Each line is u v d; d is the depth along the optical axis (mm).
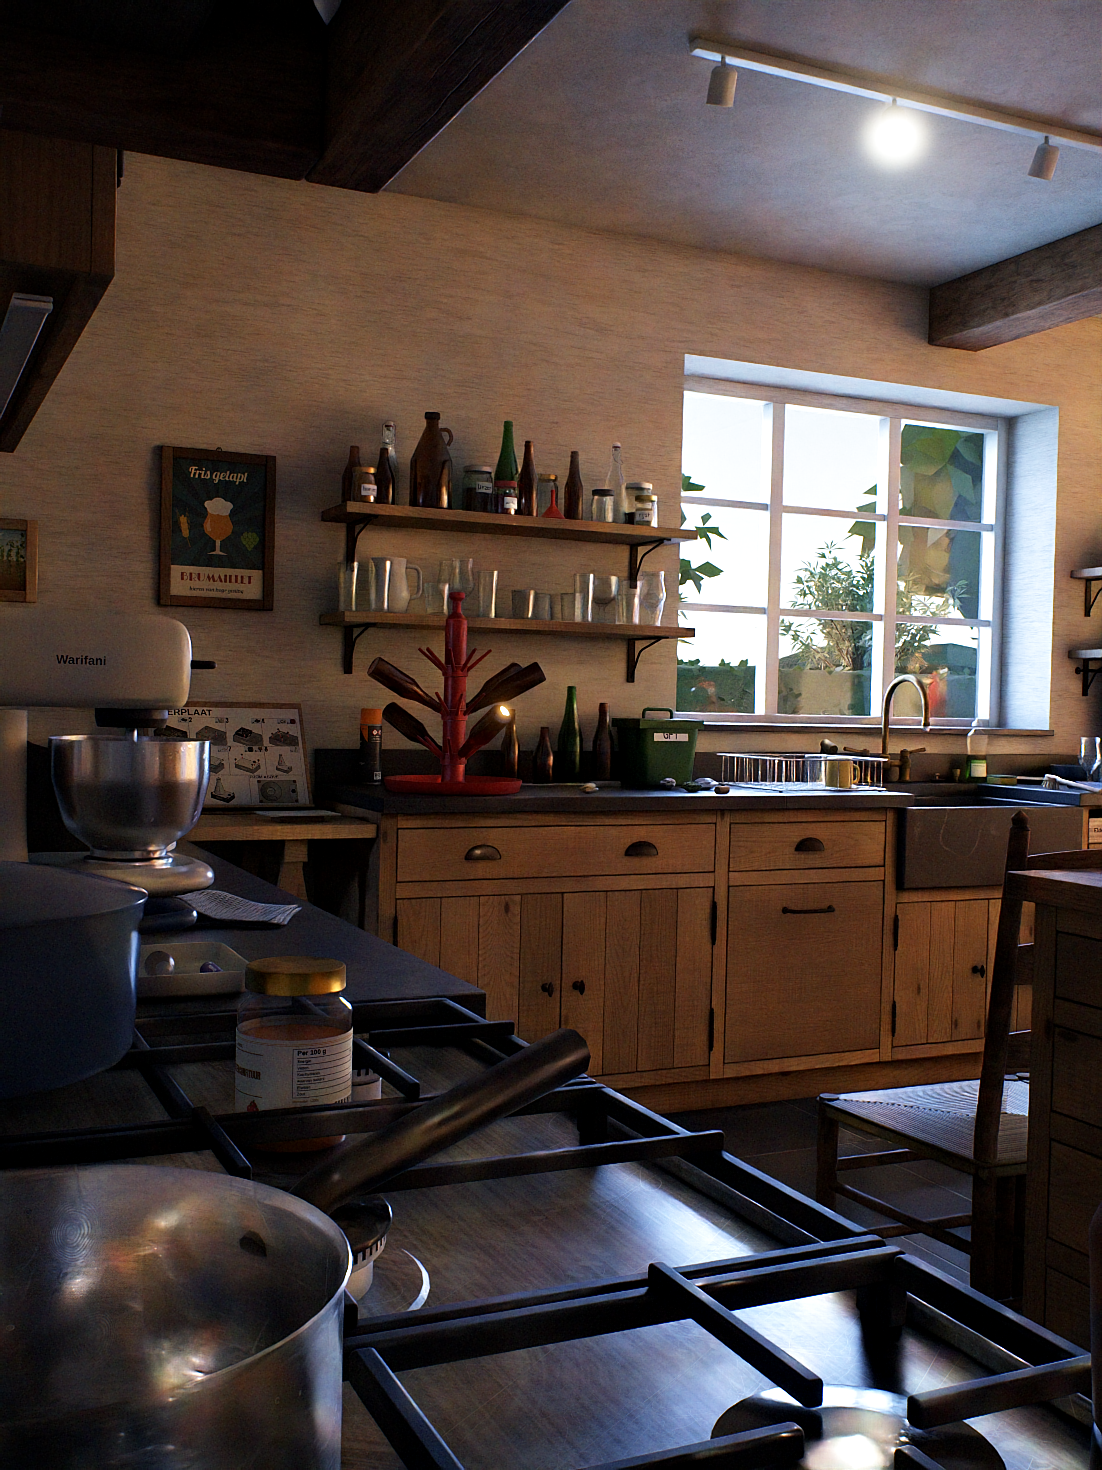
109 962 879
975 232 4477
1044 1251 2152
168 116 1146
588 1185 864
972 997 4487
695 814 4049
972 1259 2313
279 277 4113
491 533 4389
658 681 4671
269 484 4097
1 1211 452
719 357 4728
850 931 4285
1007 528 5580
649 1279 617
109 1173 460
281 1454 342
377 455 4251
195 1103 1017
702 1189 852
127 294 3940
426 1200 831
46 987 836
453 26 961
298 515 4158
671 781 4273
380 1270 721
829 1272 647
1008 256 4705
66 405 3883
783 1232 776
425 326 4301
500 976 3814
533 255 4440
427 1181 736
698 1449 465
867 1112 2561
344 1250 396
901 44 3225
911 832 4333
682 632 4415
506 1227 792
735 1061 4130
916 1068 4467
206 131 1159
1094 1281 261
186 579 4018
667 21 3142
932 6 3048
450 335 4335
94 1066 874
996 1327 599
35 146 1283
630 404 4596
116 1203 459
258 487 4094
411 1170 734
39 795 1967
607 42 3249
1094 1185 2065
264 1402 335
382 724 4284
